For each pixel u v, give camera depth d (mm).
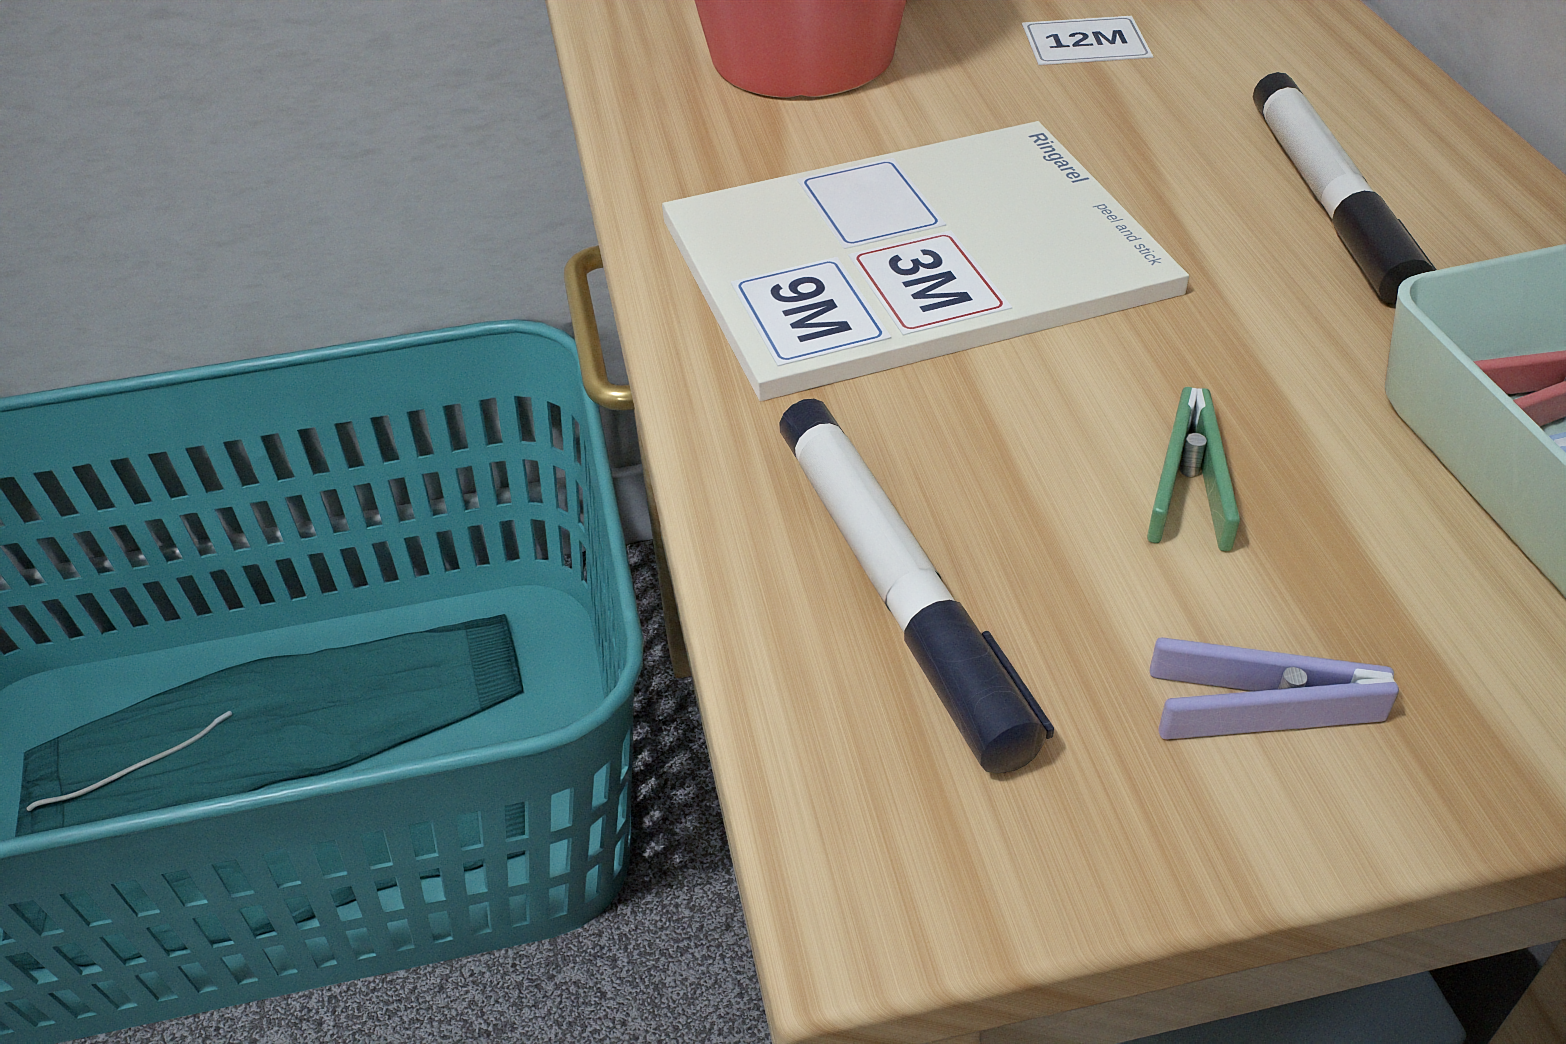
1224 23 606
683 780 1131
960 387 439
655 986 1006
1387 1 635
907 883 316
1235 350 447
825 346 442
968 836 324
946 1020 303
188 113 964
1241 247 487
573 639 1236
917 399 435
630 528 1307
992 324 448
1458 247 482
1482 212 496
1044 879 315
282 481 1167
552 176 1056
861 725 348
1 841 791
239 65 949
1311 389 432
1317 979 419
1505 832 319
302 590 1273
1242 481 404
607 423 1231
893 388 439
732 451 421
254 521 1185
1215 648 344
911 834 325
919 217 492
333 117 988
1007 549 388
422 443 1203
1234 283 472
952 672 338
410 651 1224
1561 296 422
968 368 445
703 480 413
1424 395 399
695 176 533
